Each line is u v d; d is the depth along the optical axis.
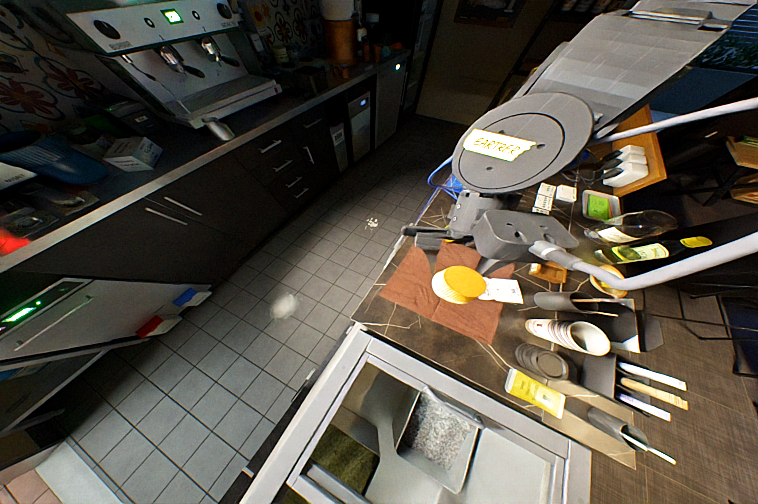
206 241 1.044
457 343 0.403
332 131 1.453
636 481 0.863
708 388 1.049
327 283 1.353
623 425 0.302
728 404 1.012
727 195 1.826
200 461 0.883
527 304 0.448
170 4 0.608
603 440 0.325
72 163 0.606
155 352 1.116
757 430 0.958
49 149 0.559
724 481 0.865
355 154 1.943
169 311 1.137
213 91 0.848
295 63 1.186
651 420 0.975
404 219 1.675
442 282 0.212
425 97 2.356
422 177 1.981
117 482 0.847
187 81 0.805
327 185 1.877
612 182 0.636
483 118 0.095
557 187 0.666
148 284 0.925
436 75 2.102
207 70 0.837
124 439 0.920
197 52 0.782
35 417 0.898
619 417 0.342
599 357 0.368
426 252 0.209
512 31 1.597
